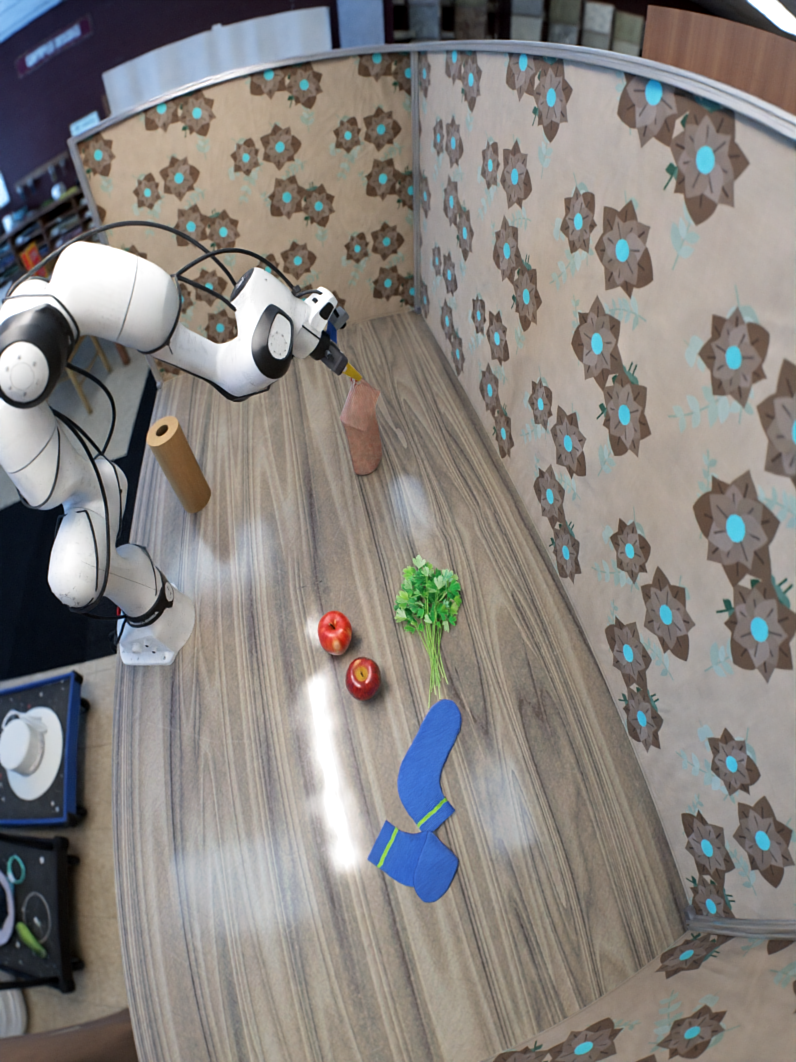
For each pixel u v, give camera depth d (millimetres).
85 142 780
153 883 577
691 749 516
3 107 2121
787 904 288
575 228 573
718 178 299
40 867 895
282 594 916
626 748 688
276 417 1250
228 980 495
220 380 683
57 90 2361
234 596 916
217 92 851
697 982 331
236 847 629
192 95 830
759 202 262
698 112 287
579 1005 449
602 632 755
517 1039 432
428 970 515
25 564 1829
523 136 620
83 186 850
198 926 544
